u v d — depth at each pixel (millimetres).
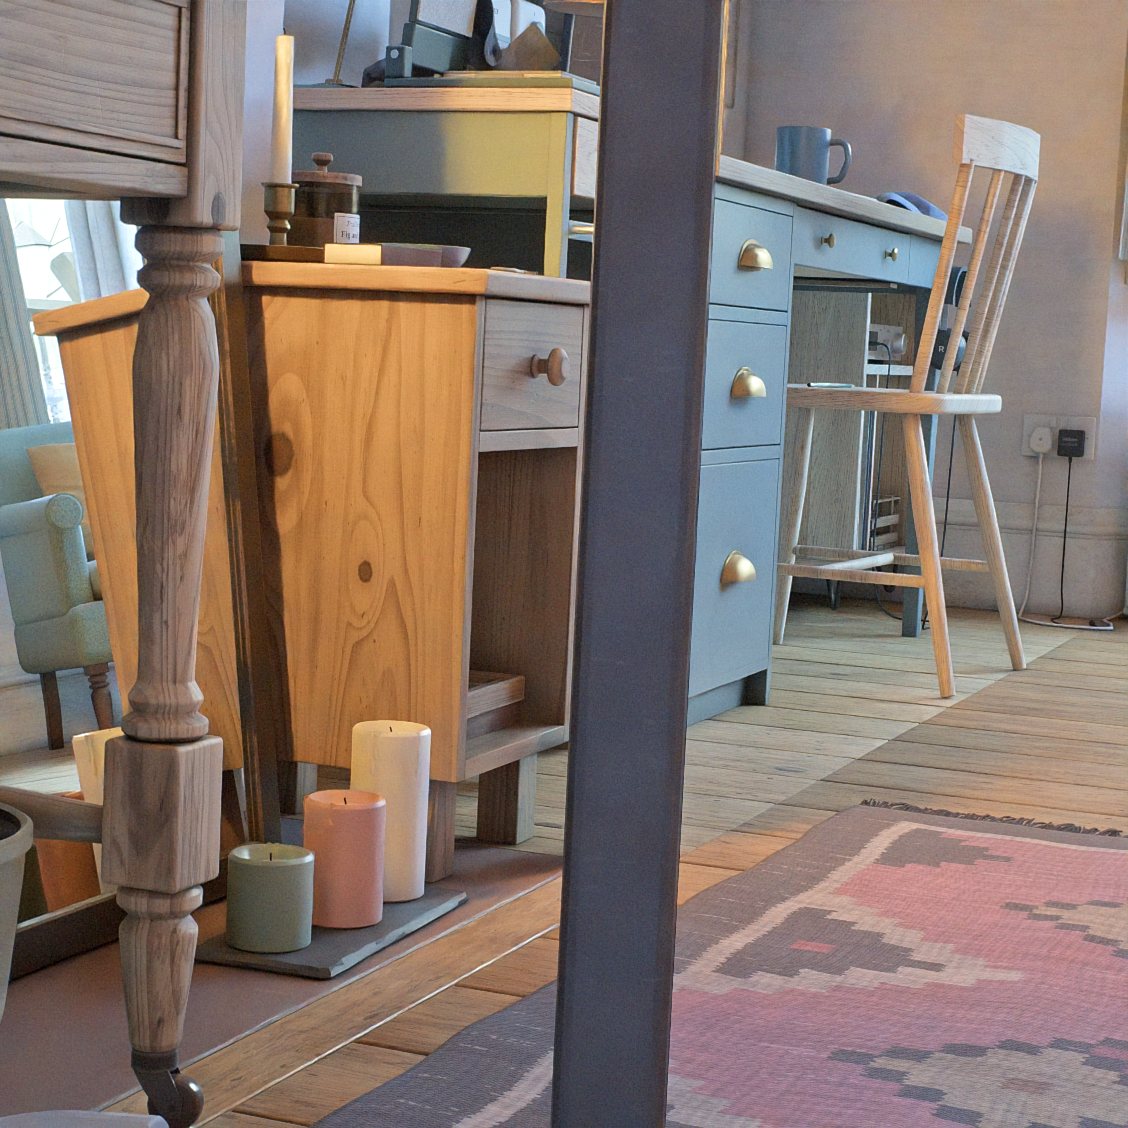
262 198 2401
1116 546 4600
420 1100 1473
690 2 715
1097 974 1857
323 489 2085
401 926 1899
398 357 2046
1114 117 4524
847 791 2632
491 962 1840
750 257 2979
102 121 1246
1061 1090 1556
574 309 2220
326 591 2091
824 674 3594
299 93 2598
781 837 2370
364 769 1970
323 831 1874
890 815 2467
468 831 2322
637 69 718
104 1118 949
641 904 743
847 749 2915
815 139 3377
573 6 3102
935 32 4648
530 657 2293
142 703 1372
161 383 1349
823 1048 1625
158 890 1373
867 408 3434
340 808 1869
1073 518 4595
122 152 1267
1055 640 4187
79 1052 1560
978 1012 1727
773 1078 1552
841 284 3849
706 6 715
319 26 3108
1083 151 4551
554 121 2489
